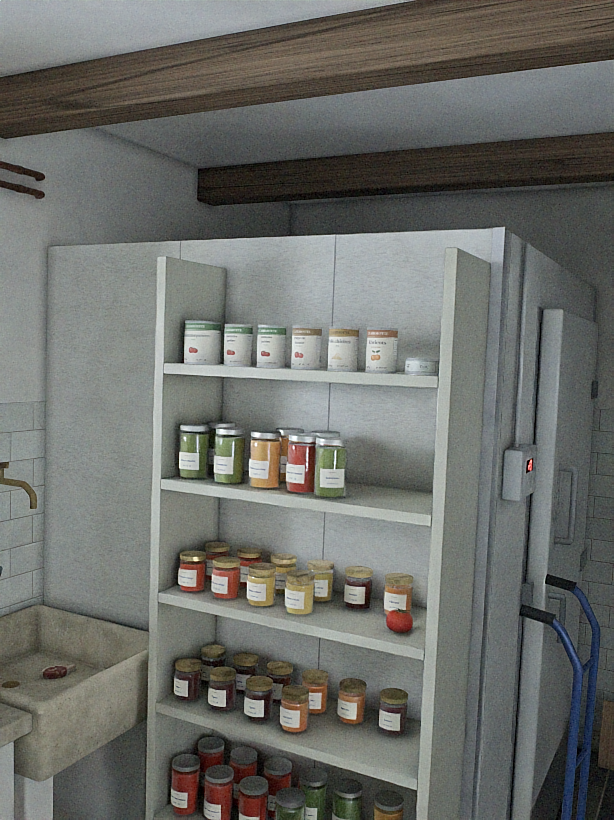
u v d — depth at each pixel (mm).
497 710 2318
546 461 2475
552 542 2540
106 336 2628
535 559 2505
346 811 2138
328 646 2296
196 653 2386
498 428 2087
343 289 2219
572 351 2636
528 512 2505
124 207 3069
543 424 2474
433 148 2976
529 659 2529
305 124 2744
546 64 1731
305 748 1999
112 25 1949
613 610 3580
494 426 2039
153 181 3212
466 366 1879
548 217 3630
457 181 2942
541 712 2587
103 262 2619
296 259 2283
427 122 2665
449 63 1750
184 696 2225
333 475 1955
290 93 1997
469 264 1845
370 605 2150
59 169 2756
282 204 4156
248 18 1882
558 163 2769
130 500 2614
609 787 3342
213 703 2169
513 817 2577
